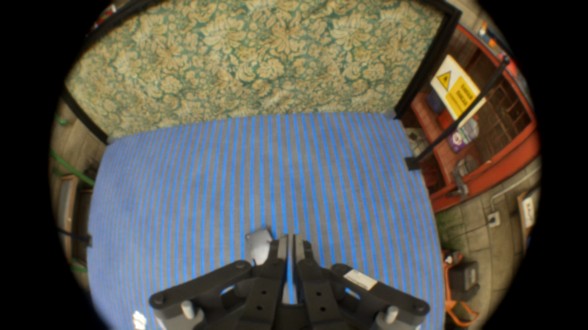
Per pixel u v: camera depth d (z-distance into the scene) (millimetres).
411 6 317
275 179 618
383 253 512
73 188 572
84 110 437
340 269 87
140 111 582
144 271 438
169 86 520
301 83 608
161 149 658
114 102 489
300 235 133
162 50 389
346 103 715
